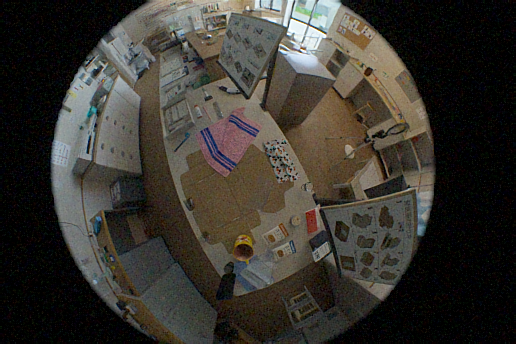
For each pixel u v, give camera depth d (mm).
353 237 204
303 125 1473
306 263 433
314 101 974
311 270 1055
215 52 483
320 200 449
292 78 714
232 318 864
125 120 1106
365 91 1215
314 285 984
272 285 1031
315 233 467
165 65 825
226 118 589
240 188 517
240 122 579
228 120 586
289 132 1447
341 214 239
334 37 974
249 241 412
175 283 763
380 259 113
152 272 649
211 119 581
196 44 538
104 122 692
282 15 1371
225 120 586
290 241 458
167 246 1135
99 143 613
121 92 1004
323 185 1300
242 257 380
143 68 1845
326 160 1367
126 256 508
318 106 1561
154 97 1663
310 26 1244
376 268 115
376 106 1144
